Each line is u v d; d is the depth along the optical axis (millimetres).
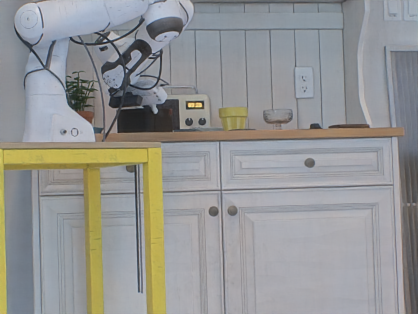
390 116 3837
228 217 3317
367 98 3878
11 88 3666
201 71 3766
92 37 3708
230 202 3321
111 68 3155
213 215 3273
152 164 2733
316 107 3830
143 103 3389
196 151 3307
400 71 3869
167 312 3268
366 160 3398
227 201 3319
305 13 3824
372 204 3395
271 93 3805
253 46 3802
